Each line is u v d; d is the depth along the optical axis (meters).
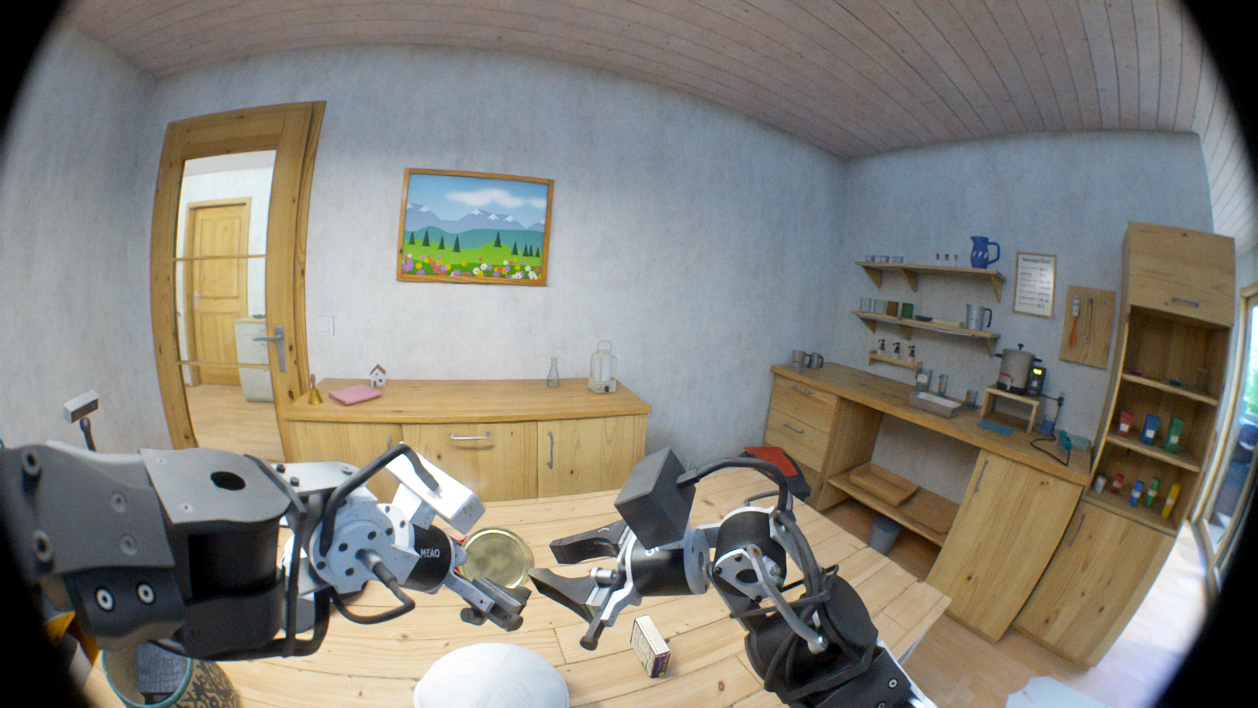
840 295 2.407
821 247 2.280
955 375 1.597
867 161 2.104
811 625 0.189
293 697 0.234
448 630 0.481
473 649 0.375
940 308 1.698
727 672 0.444
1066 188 0.906
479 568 0.302
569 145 1.586
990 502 0.953
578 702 0.385
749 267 2.066
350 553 0.148
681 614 0.583
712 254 1.958
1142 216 0.513
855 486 1.787
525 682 0.332
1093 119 0.614
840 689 0.150
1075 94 0.583
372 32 1.068
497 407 1.296
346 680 0.312
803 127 1.930
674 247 1.867
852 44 1.040
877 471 1.881
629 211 1.747
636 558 0.265
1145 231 0.419
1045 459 0.756
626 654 0.487
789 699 0.172
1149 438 0.417
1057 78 0.589
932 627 0.979
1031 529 0.749
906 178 1.843
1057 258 1.015
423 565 0.203
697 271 1.939
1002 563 0.822
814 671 0.184
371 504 0.165
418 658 0.405
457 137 1.398
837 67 1.231
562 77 1.511
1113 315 0.725
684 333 1.969
